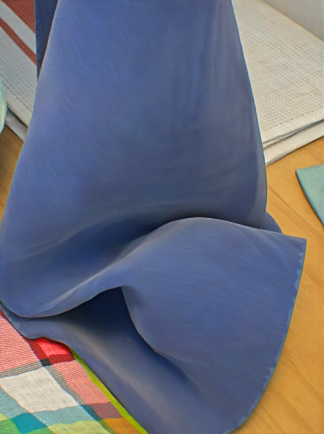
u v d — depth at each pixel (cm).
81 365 41.3
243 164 40.7
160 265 39.1
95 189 37.1
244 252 40.0
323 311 45.7
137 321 40.8
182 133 37.0
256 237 40.9
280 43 60.1
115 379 40.0
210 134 38.0
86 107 34.7
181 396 41.7
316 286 46.8
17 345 40.9
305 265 47.8
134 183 37.8
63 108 34.9
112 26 32.9
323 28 62.9
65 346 41.7
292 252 40.6
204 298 38.9
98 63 33.6
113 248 43.1
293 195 51.5
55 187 36.9
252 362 39.5
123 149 36.1
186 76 35.4
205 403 41.3
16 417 36.4
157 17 33.1
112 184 37.3
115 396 40.7
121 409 39.9
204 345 39.4
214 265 39.3
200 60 35.5
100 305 45.3
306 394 42.2
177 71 35.0
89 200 37.5
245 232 41.0
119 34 33.1
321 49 60.0
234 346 39.3
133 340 43.8
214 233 40.3
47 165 36.4
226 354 39.4
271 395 42.1
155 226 44.4
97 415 38.6
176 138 37.0
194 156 38.3
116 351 42.8
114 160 36.3
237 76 37.9
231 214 42.9
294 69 58.6
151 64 34.1
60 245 41.0
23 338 41.3
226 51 36.6
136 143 36.2
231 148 39.5
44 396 38.5
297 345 44.1
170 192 39.7
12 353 40.4
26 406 37.3
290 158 53.7
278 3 65.8
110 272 39.3
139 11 32.7
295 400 41.9
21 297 40.7
